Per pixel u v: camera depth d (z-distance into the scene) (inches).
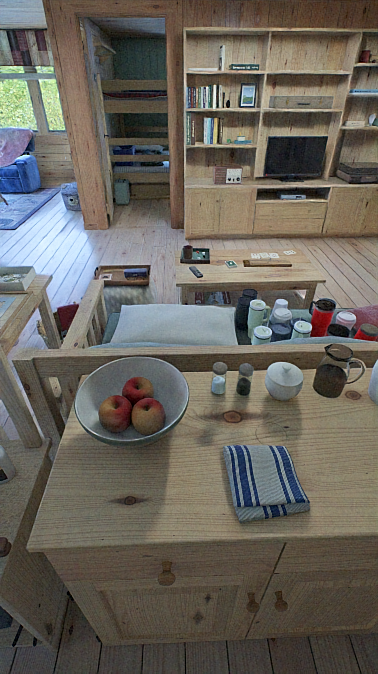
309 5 120.06
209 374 35.04
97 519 23.17
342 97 131.14
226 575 26.34
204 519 23.18
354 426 29.64
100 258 137.33
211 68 122.67
